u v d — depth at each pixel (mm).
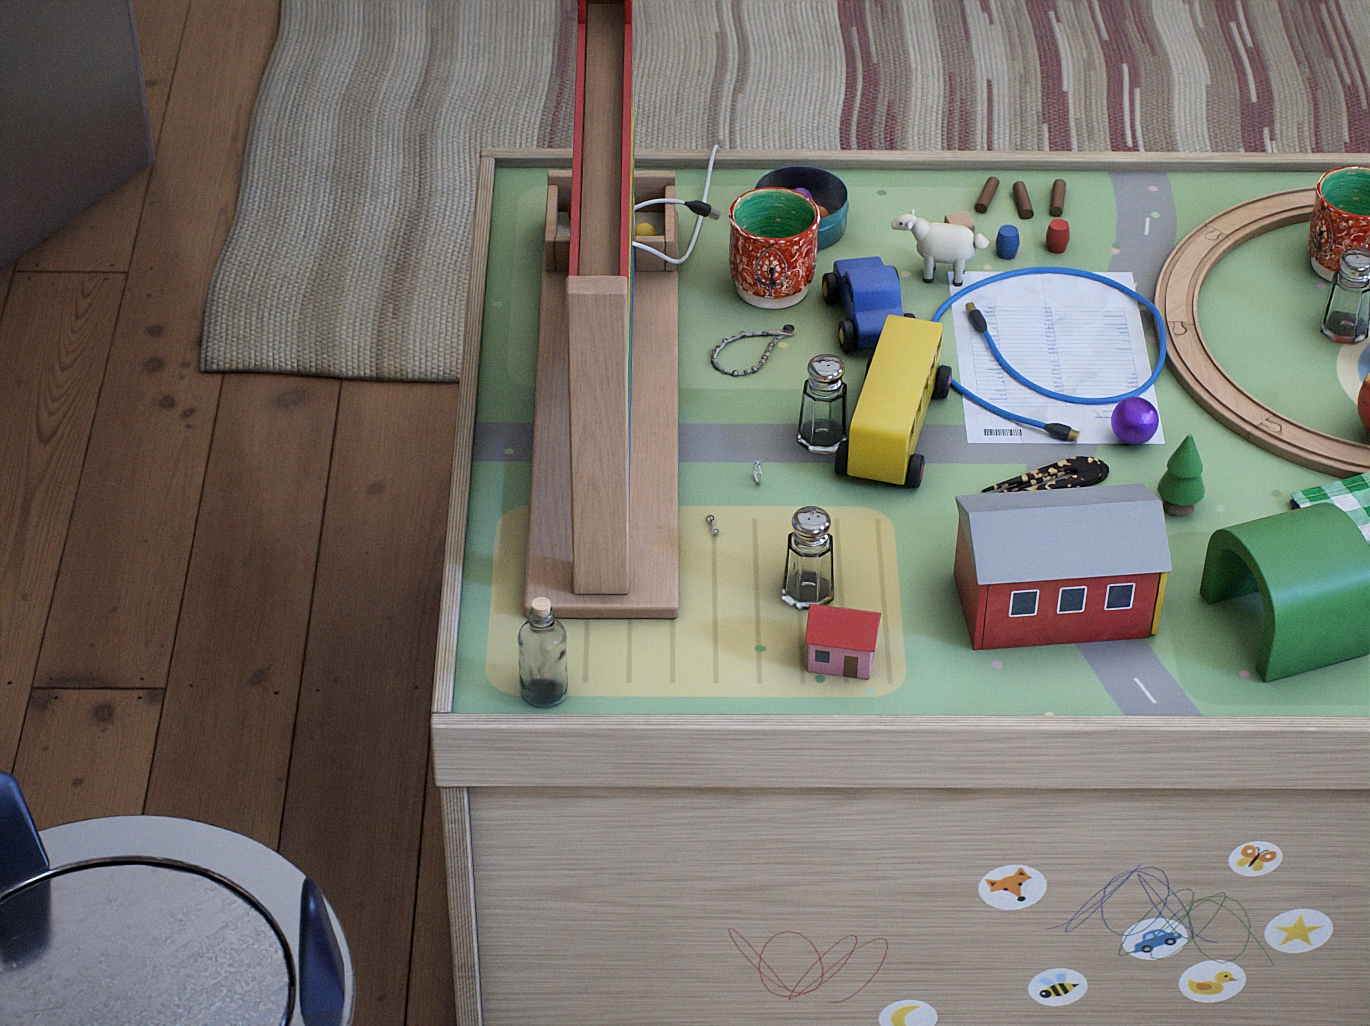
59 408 3397
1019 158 2876
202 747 2995
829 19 4035
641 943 2497
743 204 2701
